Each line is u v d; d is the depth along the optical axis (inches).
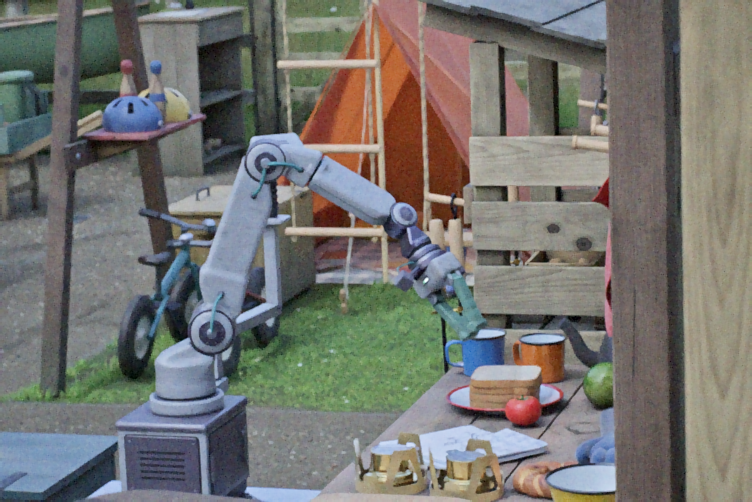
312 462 266.88
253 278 326.39
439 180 426.19
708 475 64.15
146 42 506.49
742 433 63.66
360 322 344.72
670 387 106.69
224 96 521.65
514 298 162.70
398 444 131.73
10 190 458.18
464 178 424.79
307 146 313.51
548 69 179.34
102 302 368.56
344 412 290.11
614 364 107.09
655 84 104.10
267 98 537.32
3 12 865.83
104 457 209.36
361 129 409.88
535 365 154.82
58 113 307.25
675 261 107.73
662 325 106.08
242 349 329.34
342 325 343.50
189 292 330.87
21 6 554.20
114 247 420.57
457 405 146.90
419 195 427.87
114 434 283.44
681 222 114.96
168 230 342.47
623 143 105.01
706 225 62.86
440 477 130.59
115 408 296.87
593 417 145.48
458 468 127.85
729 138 62.24
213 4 904.79
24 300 372.74
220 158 523.37
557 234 160.95
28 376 317.35
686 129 62.52
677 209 113.57
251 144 146.85
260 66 536.34
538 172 160.50
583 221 160.26
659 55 103.80
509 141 160.66
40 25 521.46
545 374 154.81
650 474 107.57
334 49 656.30
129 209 465.67
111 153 313.13
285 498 157.21
